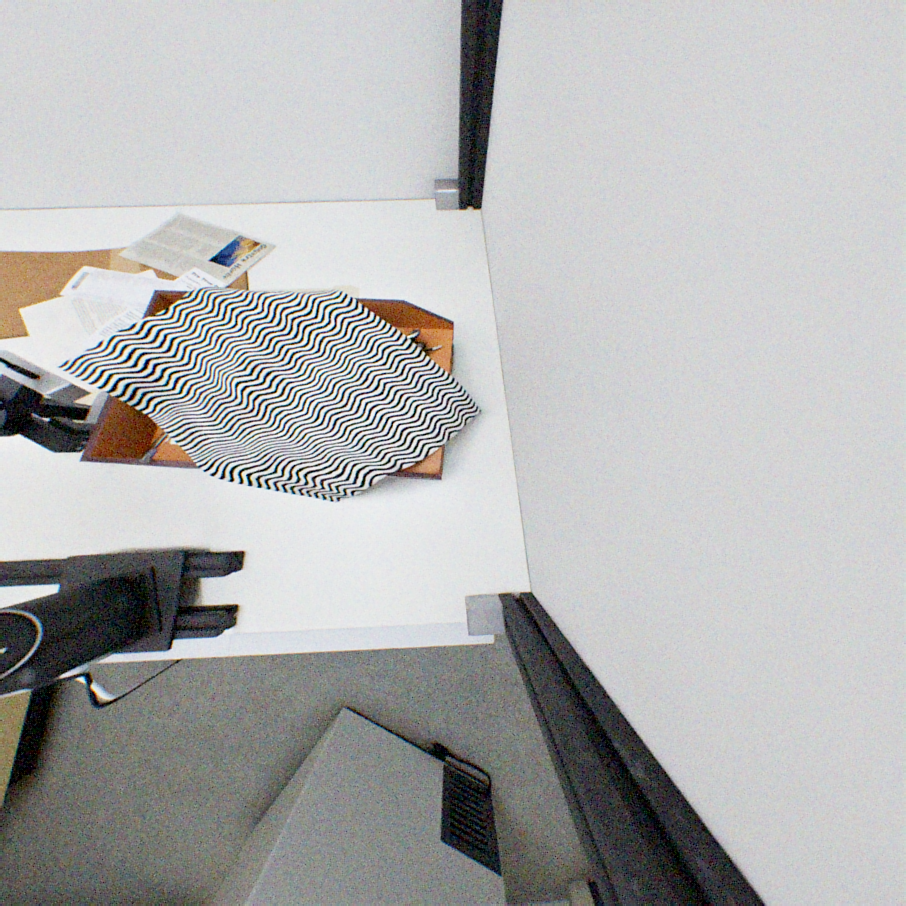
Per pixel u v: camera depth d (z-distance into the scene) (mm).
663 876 97
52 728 957
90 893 852
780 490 78
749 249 81
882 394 58
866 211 59
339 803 706
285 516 378
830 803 71
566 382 209
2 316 454
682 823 111
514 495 386
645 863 100
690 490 107
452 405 352
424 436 327
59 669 242
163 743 948
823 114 64
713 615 101
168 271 477
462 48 330
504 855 878
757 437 82
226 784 920
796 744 78
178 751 942
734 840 99
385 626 347
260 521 376
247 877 607
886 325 57
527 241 275
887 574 59
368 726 935
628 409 140
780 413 76
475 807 834
